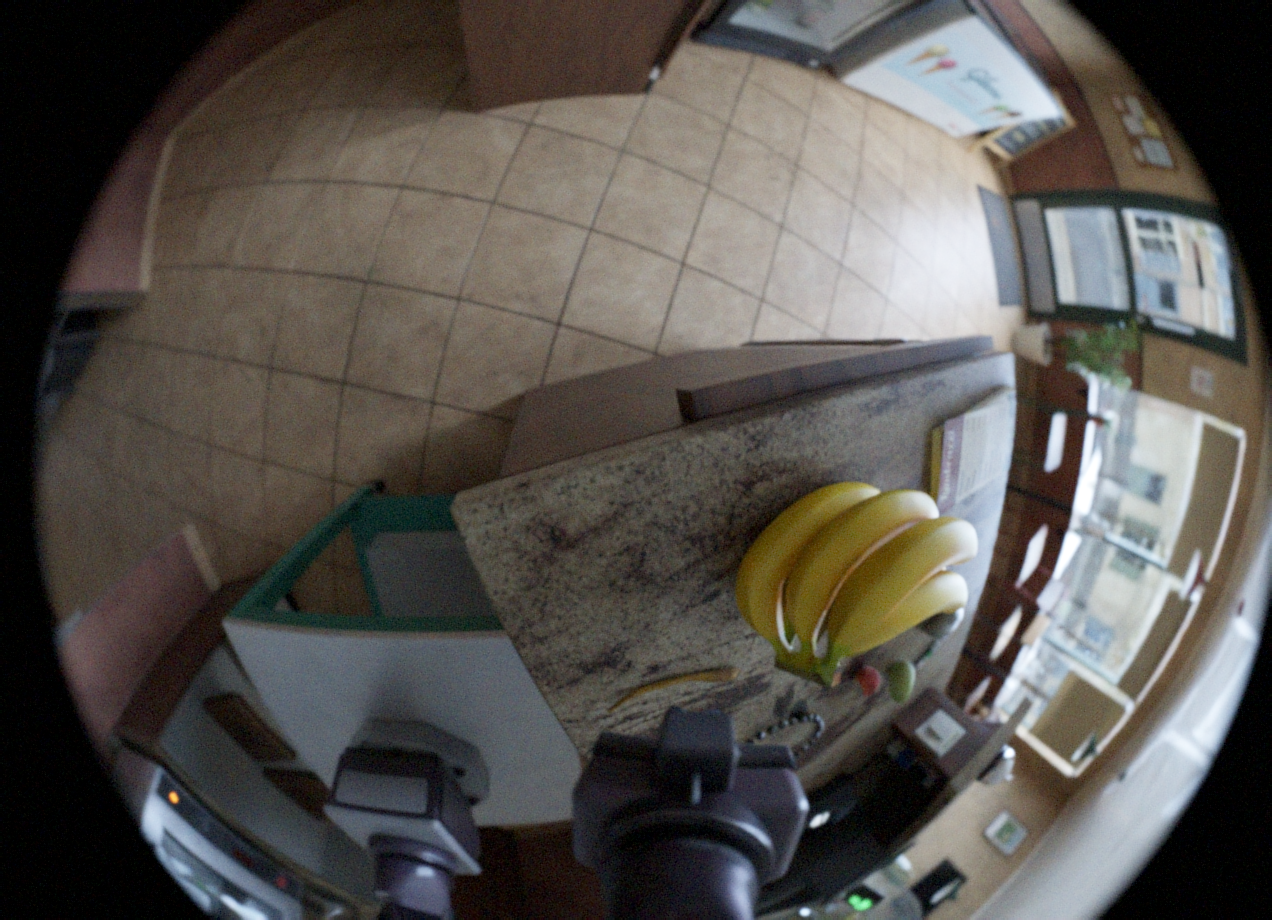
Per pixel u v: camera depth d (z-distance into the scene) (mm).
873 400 276
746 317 1188
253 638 301
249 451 775
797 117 1009
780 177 1073
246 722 499
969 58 465
